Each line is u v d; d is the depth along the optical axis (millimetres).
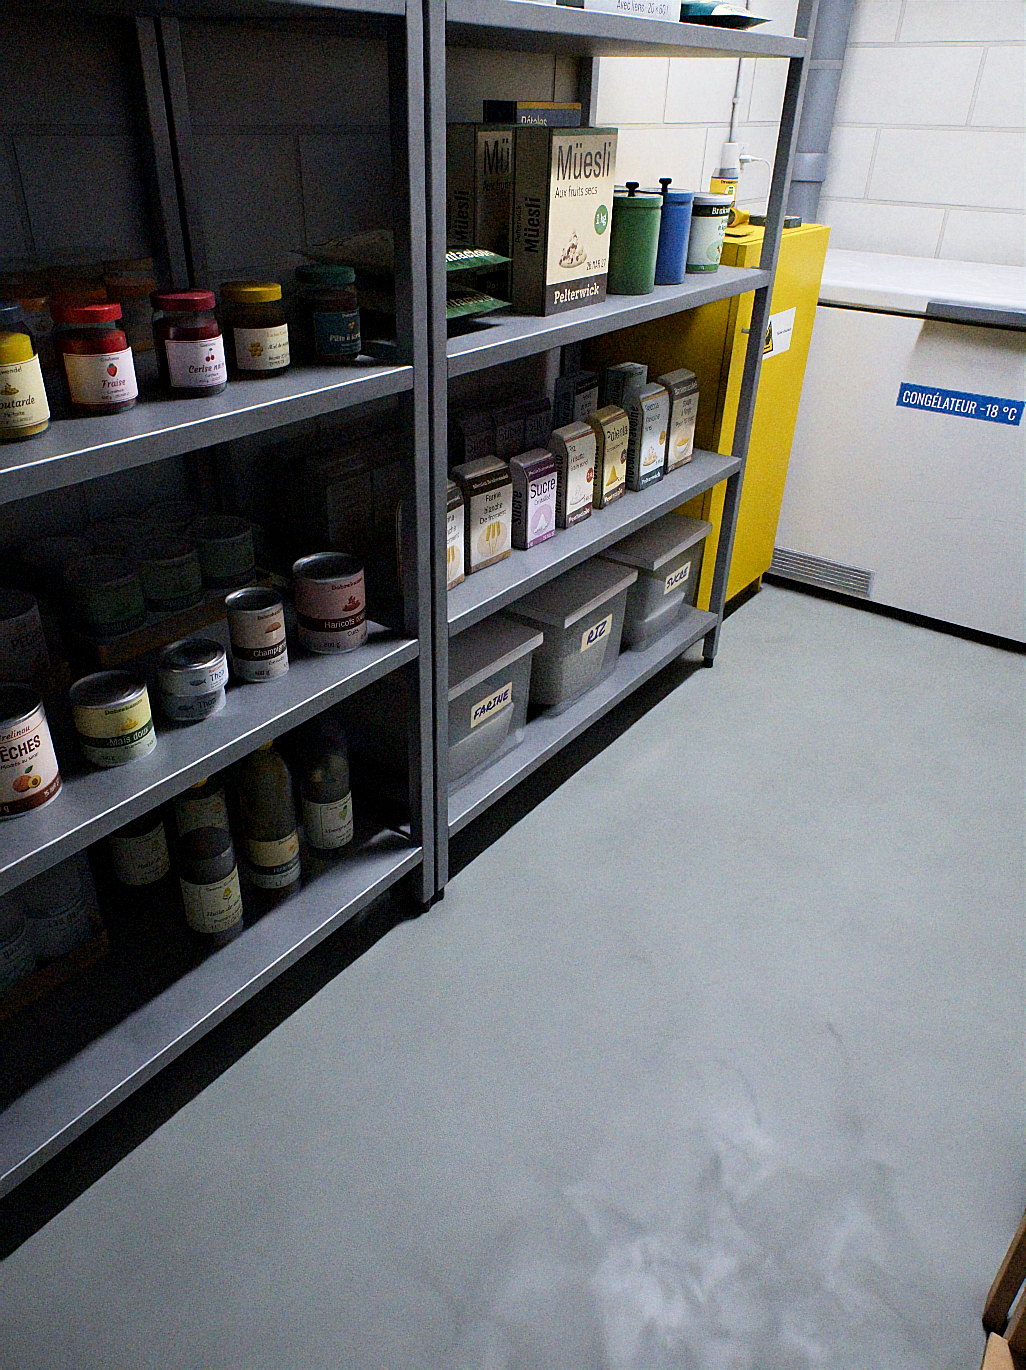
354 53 1708
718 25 1864
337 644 1457
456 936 1758
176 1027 1375
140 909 1568
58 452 960
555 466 1814
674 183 2677
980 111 2898
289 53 1606
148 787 1175
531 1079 1508
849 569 2895
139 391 1157
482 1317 1218
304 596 1426
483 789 1862
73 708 1183
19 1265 1259
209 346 1122
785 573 3017
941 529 2705
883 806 2122
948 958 1750
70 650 1440
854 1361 1191
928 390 2587
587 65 2182
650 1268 1274
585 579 2096
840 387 2712
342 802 1623
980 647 2761
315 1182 1359
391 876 1664
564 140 1519
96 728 1181
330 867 1664
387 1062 1527
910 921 1825
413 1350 1185
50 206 1379
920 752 2303
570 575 2112
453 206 1639
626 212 1748
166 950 1496
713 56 1961
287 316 1560
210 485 1695
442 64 1188
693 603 2610
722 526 2426
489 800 1857
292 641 1494
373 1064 1524
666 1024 1605
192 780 1224
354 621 1456
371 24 1284
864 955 1749
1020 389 2466
